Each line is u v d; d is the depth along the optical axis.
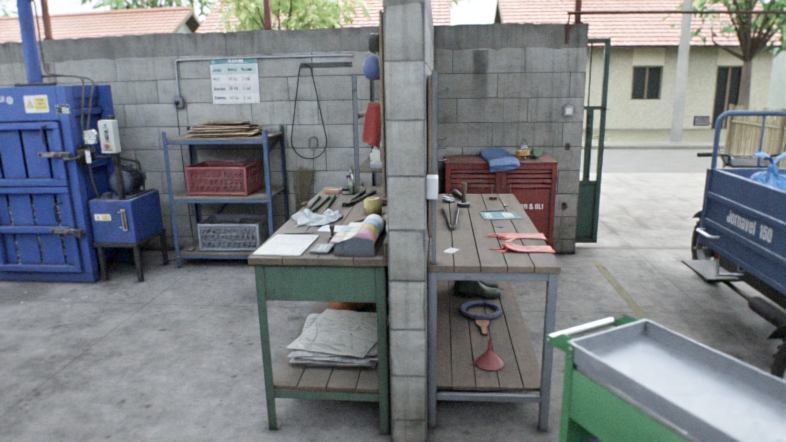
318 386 2.410
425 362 2.228
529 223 2.919
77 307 3.890
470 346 2.824
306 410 2.624
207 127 4.519
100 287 4.283
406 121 1.997
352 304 3.129
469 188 4.847
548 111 4.647
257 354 3.183
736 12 4.251
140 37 4.764
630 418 1.432
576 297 3.944
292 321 3.626
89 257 4.326
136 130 4.978
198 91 4.844
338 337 2.718
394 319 2.191
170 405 2.671
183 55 4.780
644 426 1.391
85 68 4.873
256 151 4.936
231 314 3.748
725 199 2.738
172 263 4.854
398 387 2.266
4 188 4.208
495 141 4.746
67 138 4.095
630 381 1.420
